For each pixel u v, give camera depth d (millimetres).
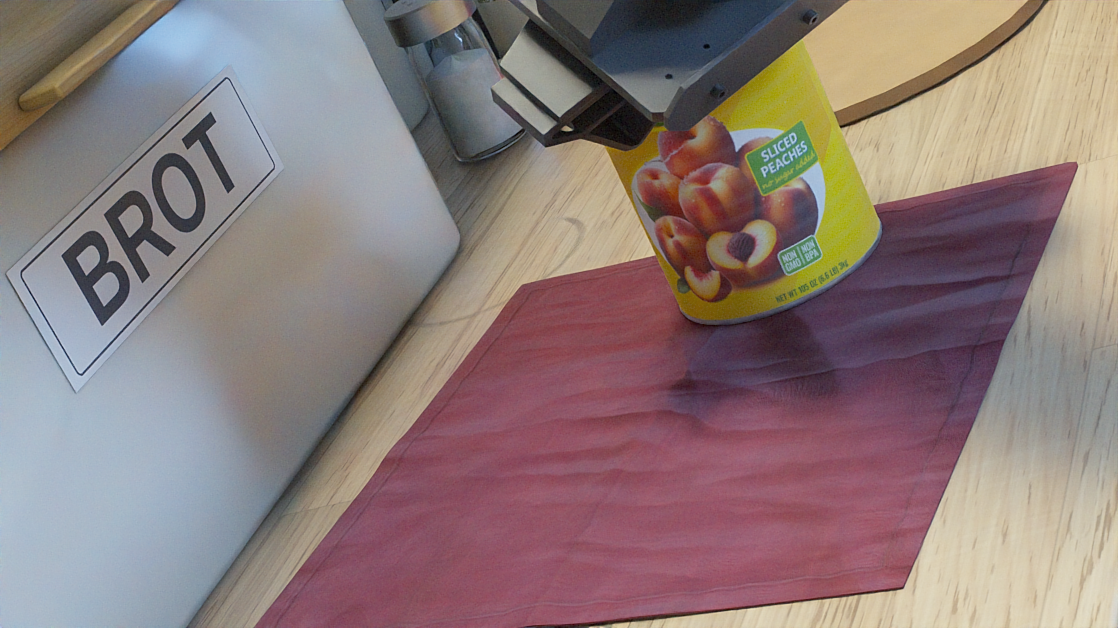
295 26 797
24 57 648
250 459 713
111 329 662
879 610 505
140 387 670
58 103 664
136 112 699
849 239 679
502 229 878
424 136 1060
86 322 652
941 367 597
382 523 672
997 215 672
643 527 593
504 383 730
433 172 996
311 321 763
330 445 752
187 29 735
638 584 566
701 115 589
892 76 805
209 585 678
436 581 619
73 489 630
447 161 1002
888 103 801
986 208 681
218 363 709
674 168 662
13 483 608
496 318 787
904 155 755
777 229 667
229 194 735
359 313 793
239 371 718
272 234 754
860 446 579
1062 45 783
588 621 559
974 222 676
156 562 657
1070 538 495
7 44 647
